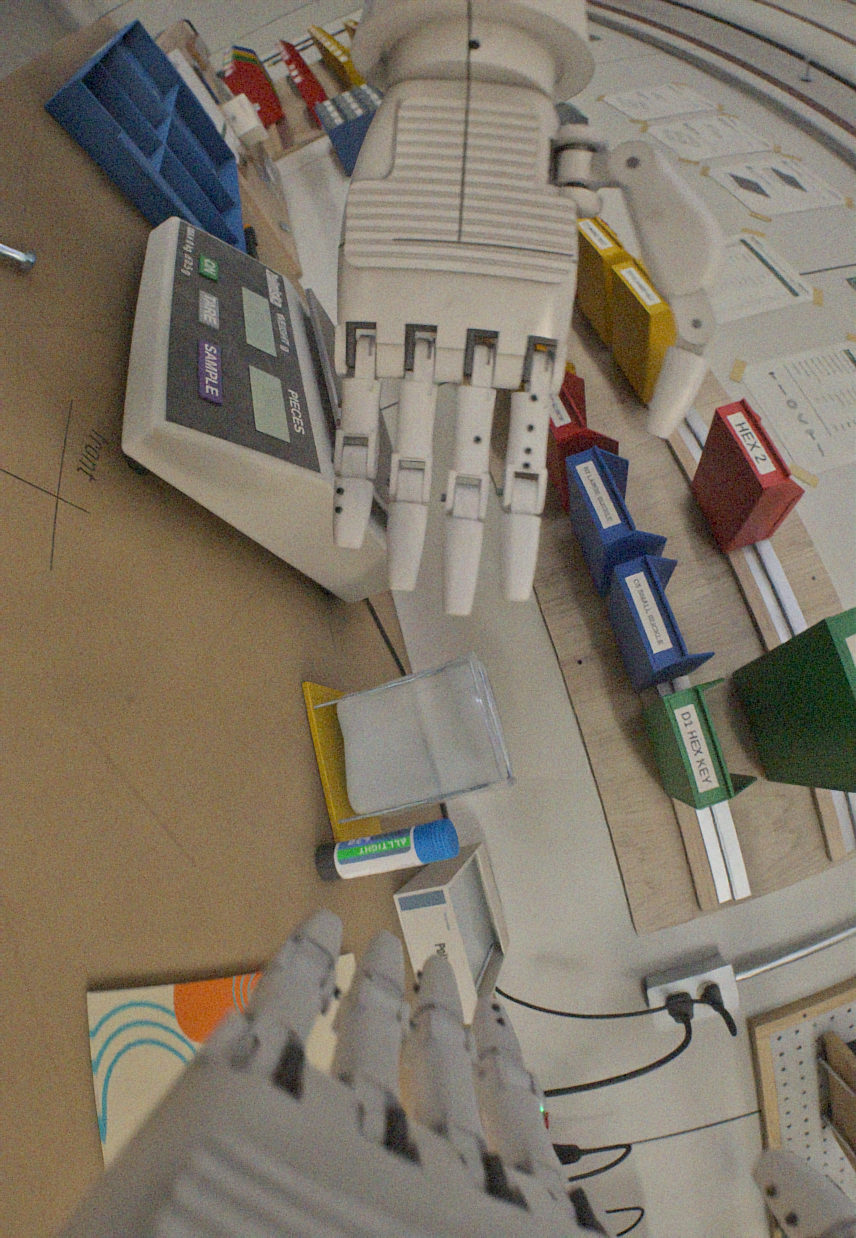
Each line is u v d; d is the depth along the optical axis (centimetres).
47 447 19.7
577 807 60.5
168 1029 15.6
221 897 22.2
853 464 55.8
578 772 61.4
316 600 46.4
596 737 59.8
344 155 102.4
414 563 16.9
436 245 12.5
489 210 11.8
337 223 104.1
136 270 30.4
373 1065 7.3
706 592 58.7
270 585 38.5
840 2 71.7
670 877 53.0
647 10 99.1
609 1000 53.1
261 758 29.9
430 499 76.8
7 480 17.1
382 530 41.8
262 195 89.0
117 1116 11.7
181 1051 15.6
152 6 142.5
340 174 111.4
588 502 47.0
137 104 33.7
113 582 22.3
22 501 17.8
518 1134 7.3
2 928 11.8
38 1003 11.7
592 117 88.0
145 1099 13.0
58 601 18.7
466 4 7.1
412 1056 9.4
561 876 59.1
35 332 19.7
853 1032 38.8
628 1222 41.9
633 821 56.1
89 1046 12.5
